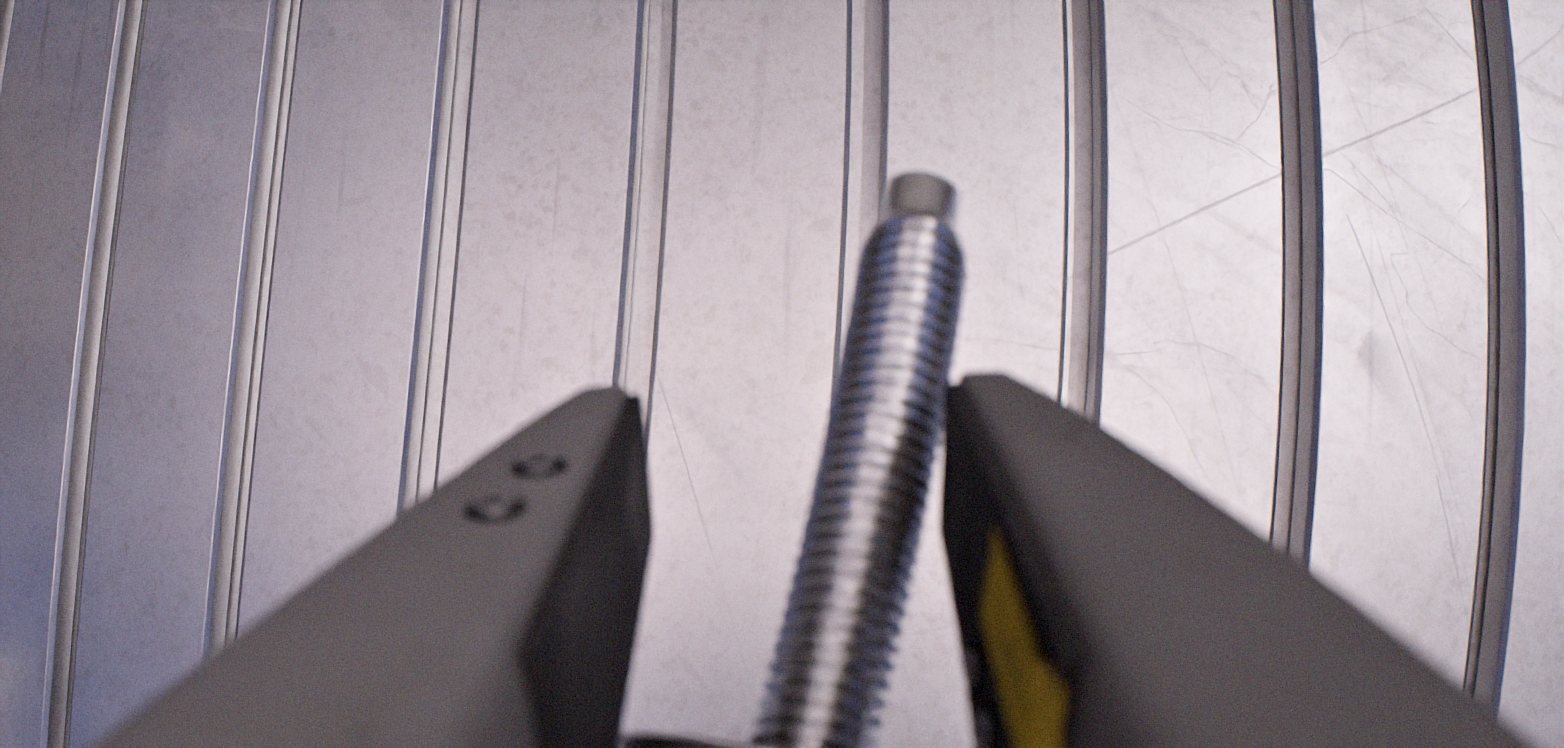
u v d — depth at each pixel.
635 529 0.086
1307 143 0.231
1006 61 0.256
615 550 0.077
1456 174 0.211
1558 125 0.198
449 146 0.326
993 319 0.259
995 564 0.060
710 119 0.286
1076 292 0.260
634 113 0.294
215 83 0.343
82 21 0.363
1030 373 0.255
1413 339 0.217
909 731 0.265
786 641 0.086
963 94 0.260
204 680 0.055
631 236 0.298
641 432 0.091
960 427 0.075
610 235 0.296
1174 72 0.239
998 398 0.075
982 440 0.071
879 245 0.094
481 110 0.310
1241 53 0.232
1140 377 0.244
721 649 0.284
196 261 0.344
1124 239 0.245
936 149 0.263
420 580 0.062
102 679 0.355
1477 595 0.218
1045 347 0.254
